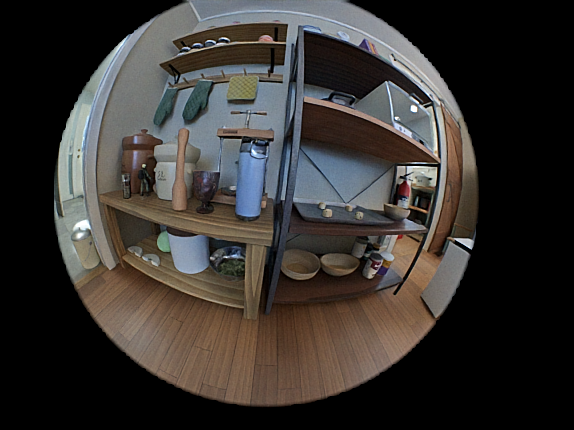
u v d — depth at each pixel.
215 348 0.265
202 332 0.323
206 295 0.456
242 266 0.679
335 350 0.253
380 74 0.325
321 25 0.475
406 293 0.424
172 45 0.458
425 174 1.540
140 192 0.471
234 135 0.535
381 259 0.508
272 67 0.629
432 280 0.293
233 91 0.628
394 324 0.261
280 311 0.501
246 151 0.346
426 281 0.422
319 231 0.384
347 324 0.375
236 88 0.624
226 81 0.653
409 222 0.486
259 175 0.366
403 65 0.427
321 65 0.435
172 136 0.747
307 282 0.564
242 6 0.369
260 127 0.723
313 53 0.364
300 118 0.328
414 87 0.253
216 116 0.717
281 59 0.569
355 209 0.702
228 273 0.606
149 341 0.172
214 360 0.210
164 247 0.630
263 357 0.256
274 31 0.456
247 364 0.219
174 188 0.371
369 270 0.538
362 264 0.678
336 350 0.251
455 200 0.636
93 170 0.309
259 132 0.529
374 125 0.325
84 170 0.264
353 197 0.772
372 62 0.279
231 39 0.533
